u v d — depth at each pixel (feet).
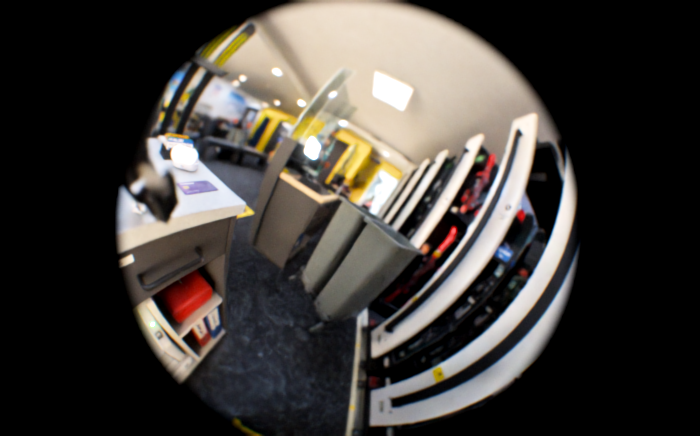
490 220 1.816
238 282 2.567
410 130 7.316
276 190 3.334
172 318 0.441
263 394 0.905
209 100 7.259
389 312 4.385
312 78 6.091
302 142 3.305
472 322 1.909
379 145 11.865
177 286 0.592
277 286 3.274
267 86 7.750
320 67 4.704
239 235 3.820
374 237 2.300
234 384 0.777
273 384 1.171
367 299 3.078
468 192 3.334
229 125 10.139
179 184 0.431
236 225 4.071
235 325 1.724
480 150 3.305
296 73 5.803
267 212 3.509
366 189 16.486
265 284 3.075
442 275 2.185
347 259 2.634
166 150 0.377
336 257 2.979
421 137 7.257
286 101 10.853
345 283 2.524
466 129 3.968
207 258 0.675
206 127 9.011
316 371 1.806
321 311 2.826
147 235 0.179
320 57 3.811
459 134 4.605
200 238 0.557
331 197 4.036
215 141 5.677
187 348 0.457
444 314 2.388
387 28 1.350
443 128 5.087
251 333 1.814
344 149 14.257
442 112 4.132
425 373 1.178
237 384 0.810
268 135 17.588
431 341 2.027
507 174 1.472
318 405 1.116
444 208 3.670
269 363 1.502
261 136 17.361
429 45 1.409
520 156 1.255
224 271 0.947
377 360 2.625
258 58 3.615
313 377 1.654
